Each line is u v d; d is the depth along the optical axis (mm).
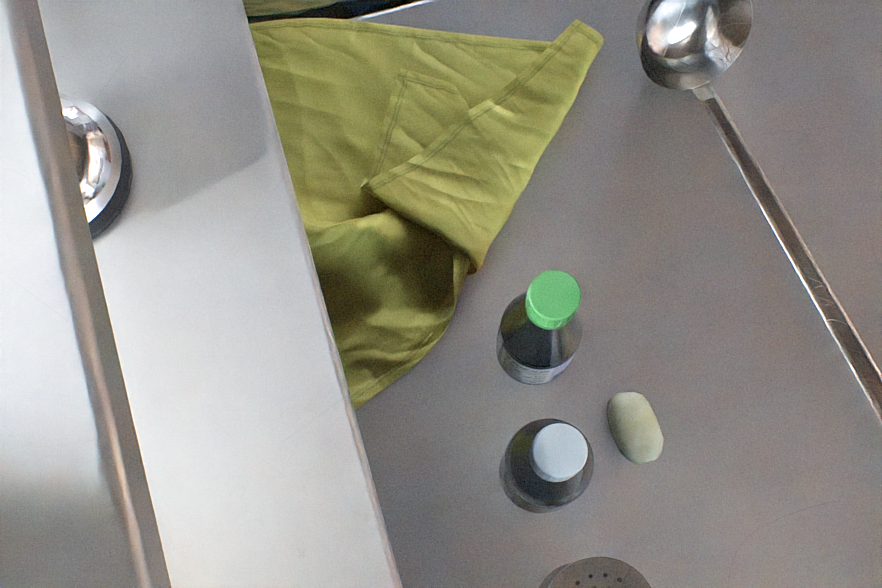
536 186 823
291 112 836
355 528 592
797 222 817
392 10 856
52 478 256
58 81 649
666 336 798
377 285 805
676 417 785
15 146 273
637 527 768
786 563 763
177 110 645
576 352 796
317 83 841
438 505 772
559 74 833
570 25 850
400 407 787
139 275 623
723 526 768
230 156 638
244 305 619
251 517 593
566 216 818
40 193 271
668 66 840
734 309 802
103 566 251
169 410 606
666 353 795
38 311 264
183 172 636
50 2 660
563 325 659
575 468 641
